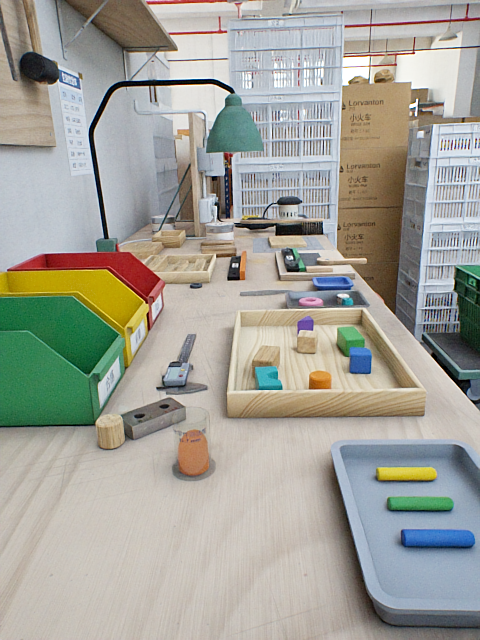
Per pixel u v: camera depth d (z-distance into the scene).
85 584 0.386
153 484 0.498
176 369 0.730
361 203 3.307
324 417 0.612
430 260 2.863
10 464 0.540
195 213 1.942
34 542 0.430
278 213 2.898
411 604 0.332
